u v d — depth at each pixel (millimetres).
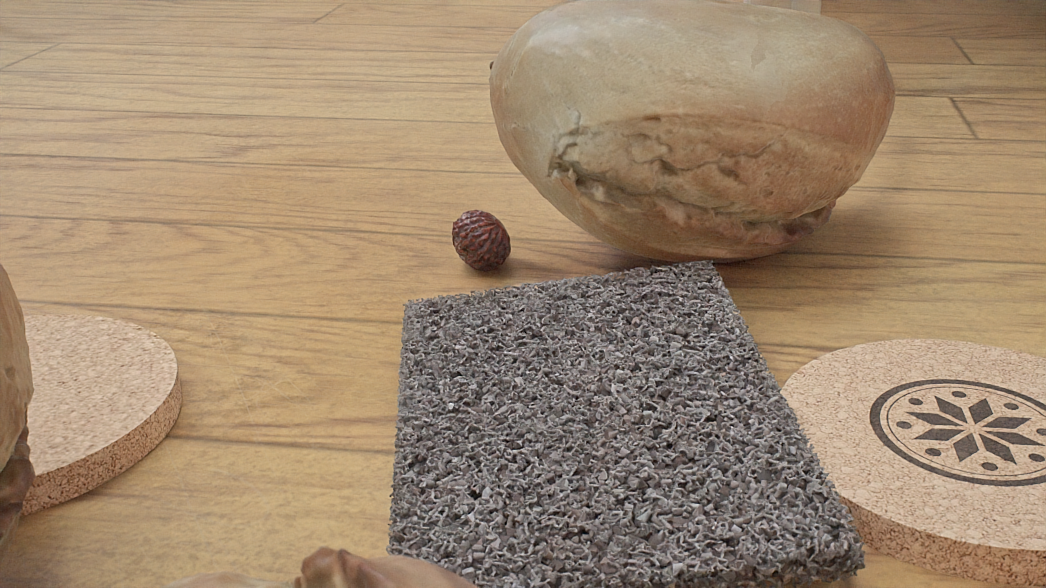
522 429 291
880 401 305
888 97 389
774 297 388
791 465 263
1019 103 601
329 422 317
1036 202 468
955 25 778
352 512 279
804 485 261
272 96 631
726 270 409
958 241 431
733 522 247
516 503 263
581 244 432
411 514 265
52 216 466
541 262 417
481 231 398
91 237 445
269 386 336
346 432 313
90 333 347
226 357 353
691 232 377
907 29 768
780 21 364
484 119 586
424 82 655
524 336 338
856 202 470
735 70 350
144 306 387
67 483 283
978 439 288
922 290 392
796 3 590
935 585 252
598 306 351
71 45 753
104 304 389
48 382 319
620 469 270
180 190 493
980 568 252
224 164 524
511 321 347
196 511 280
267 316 379
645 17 354
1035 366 322
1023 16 802
